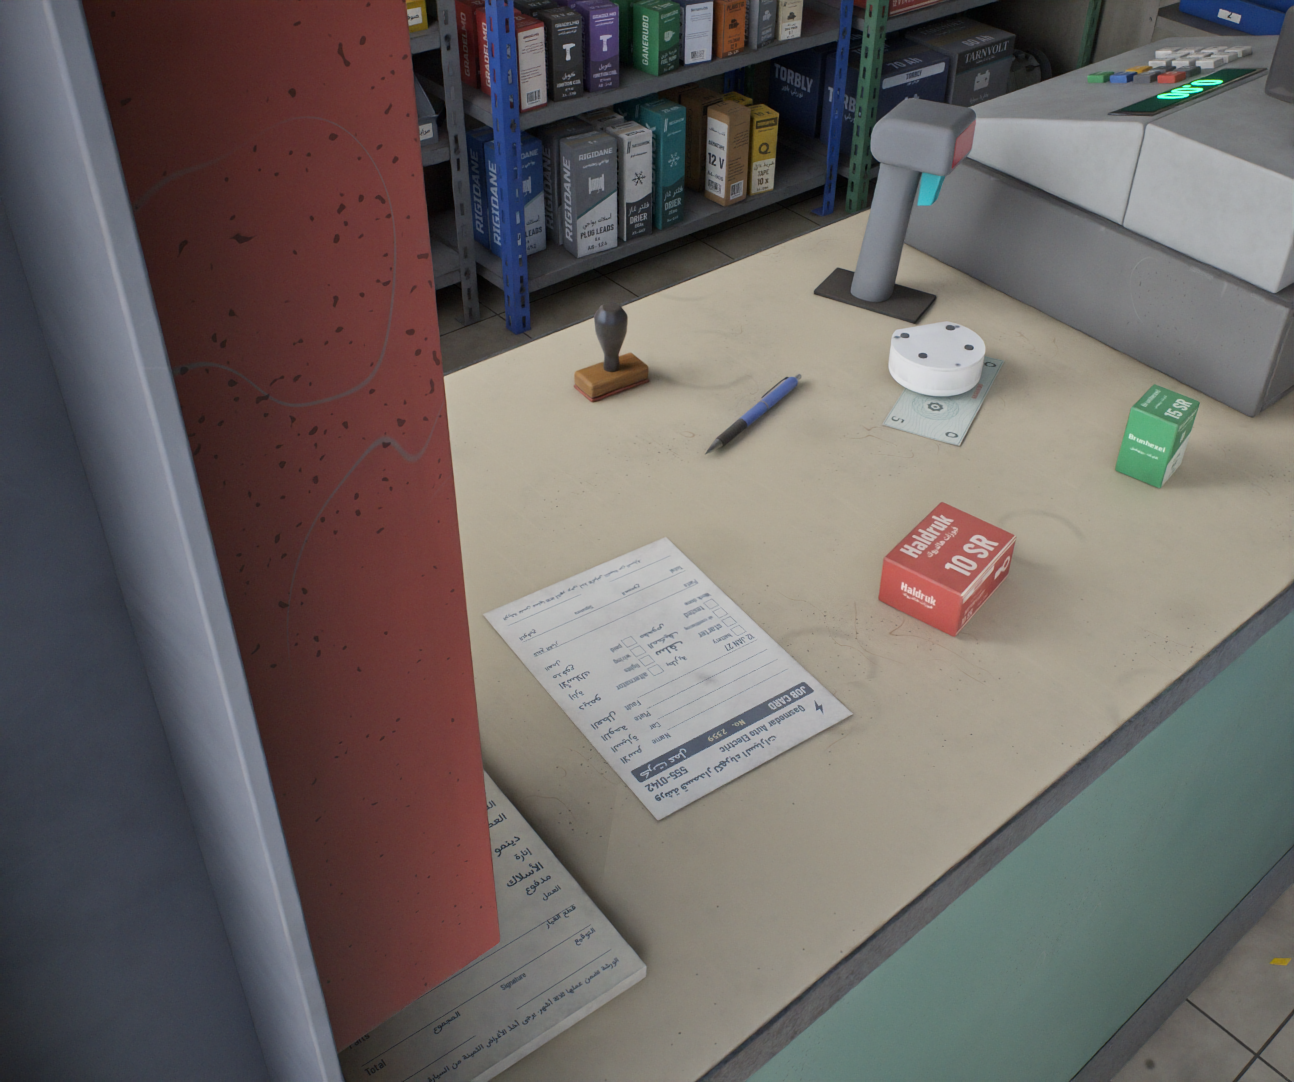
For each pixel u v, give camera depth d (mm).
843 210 3584
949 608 914
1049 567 991
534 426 1094
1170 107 1169
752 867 768
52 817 299
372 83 285
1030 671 905
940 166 1155
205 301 283
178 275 276
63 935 318
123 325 205
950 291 1309
